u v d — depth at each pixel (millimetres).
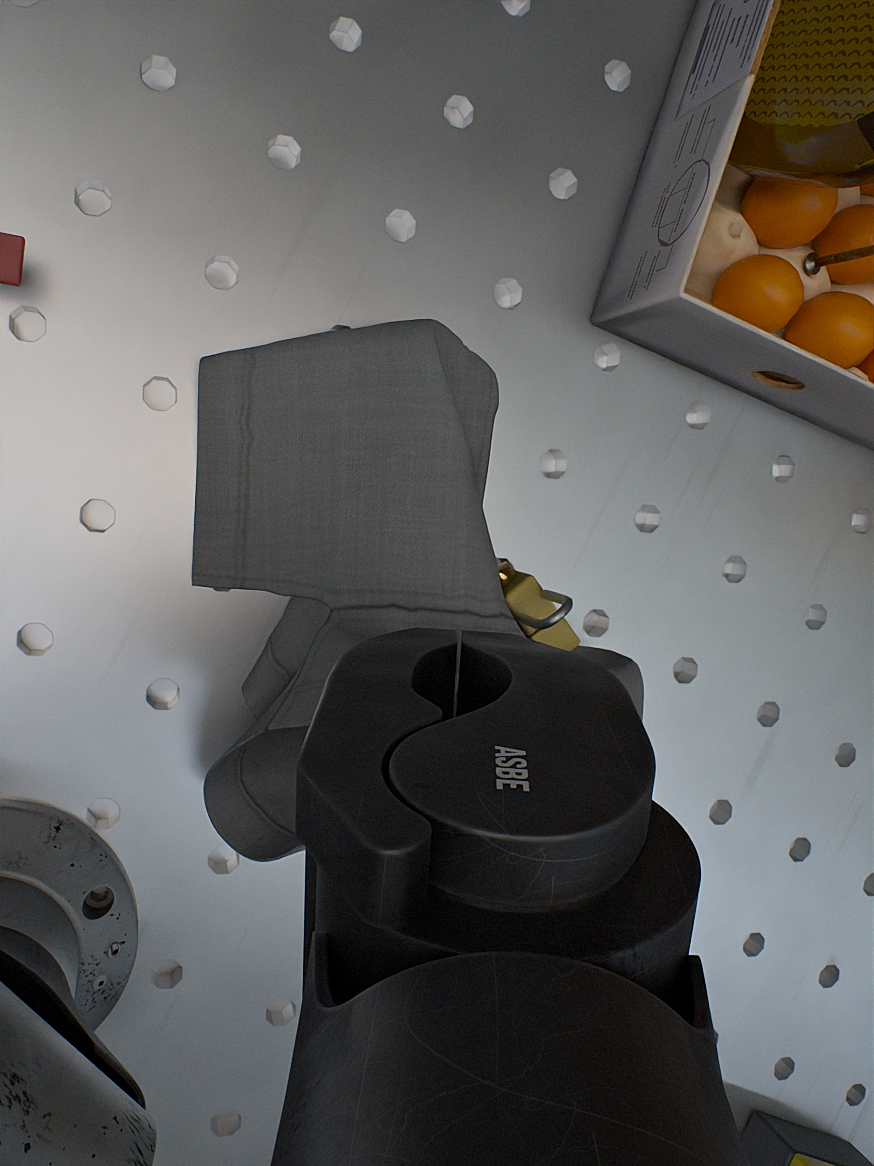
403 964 142
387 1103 111
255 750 363
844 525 455
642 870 160
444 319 389
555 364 405
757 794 458
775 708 460
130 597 366
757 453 437
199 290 361
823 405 409
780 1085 482
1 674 356
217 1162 401
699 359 403
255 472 369
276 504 371
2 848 346
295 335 373
